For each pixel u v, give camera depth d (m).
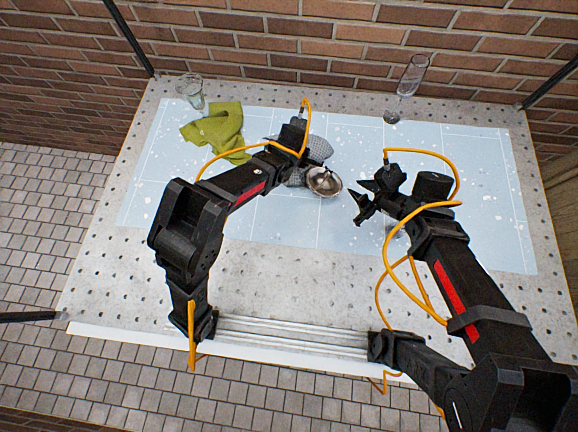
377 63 0.873
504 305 0.291
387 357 0.498
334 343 0.643
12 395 1.335
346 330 0.634
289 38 0.835
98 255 0.727
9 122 1.612
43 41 0.987
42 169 1.804
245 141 0.854
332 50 0.852
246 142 0.853
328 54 0.868
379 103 0.906
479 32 0.736
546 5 0.654
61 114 1.443
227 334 0.637
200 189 0.337
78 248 1.604
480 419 0.238
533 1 0.651
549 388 0.255
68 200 1.719
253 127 0.874
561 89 0.865
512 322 0.269
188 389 1.336
